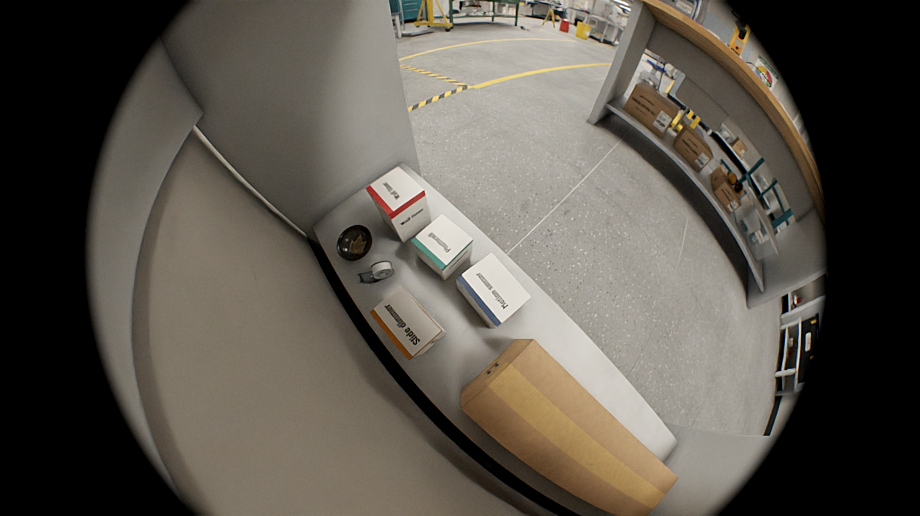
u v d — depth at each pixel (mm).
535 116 998
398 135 534
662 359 492
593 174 820
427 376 390
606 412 244
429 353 409
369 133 465
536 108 1039
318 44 212
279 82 219
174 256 86
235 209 248
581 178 807
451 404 365
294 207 451
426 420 379
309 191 457
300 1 114
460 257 440
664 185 823
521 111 1016
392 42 301
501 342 415
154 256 58
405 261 490
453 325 432
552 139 912
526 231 703
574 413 251
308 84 266
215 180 205
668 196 791
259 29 108
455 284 467
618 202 759
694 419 340
